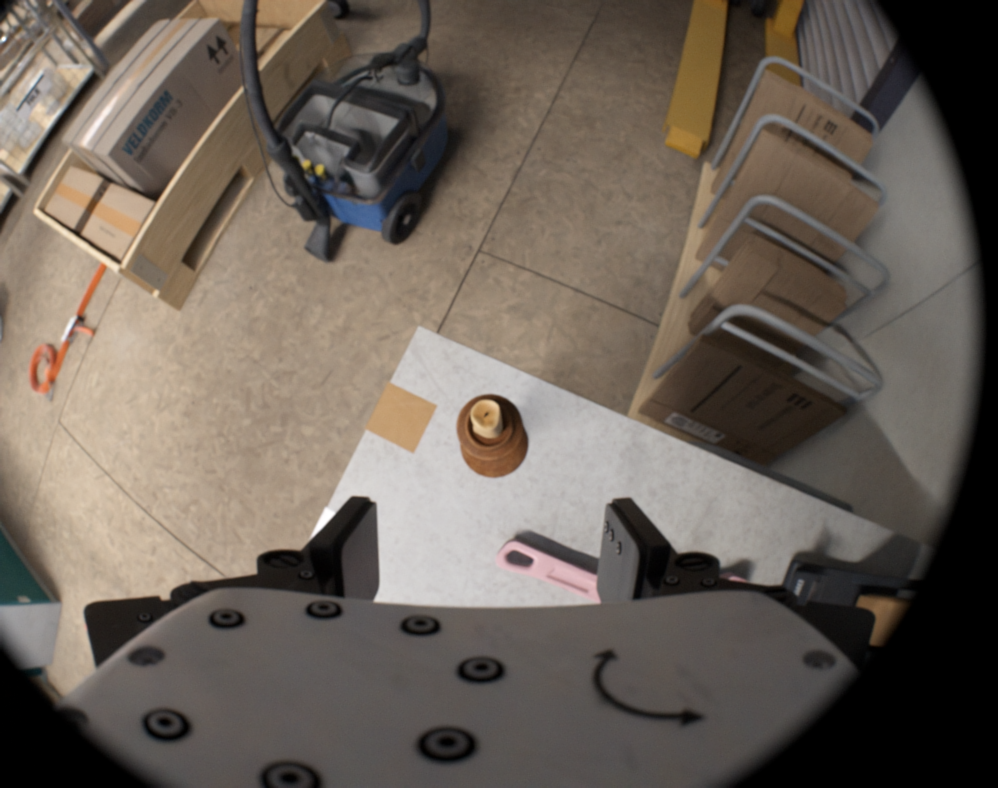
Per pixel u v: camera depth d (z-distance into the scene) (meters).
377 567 0.136
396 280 1.485
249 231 1.611
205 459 1.390
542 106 1.623
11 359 1.637
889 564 0.320
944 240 0.521
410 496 0.430
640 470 0.411
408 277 1.483
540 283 1.428
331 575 0.101
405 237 1.496
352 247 1.537
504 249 1.473
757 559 0.364
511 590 0.393
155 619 0.071
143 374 1.505
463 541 0.412
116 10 2.045
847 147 0.899
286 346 1.466
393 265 1.501
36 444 1.488
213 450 1.396
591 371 1.335
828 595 0.318
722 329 1.156
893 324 0.690
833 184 0.830
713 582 0.076
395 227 1.404
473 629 0.059
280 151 1.083
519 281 1.438
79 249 1.737
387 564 0.413
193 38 1.304
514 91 1.657
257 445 1.385
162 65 1.284
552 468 0.422
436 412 0.450
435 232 1.517
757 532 0.373
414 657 0.050
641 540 0.101
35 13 1.549
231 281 1.561
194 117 1.467
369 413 1.376
